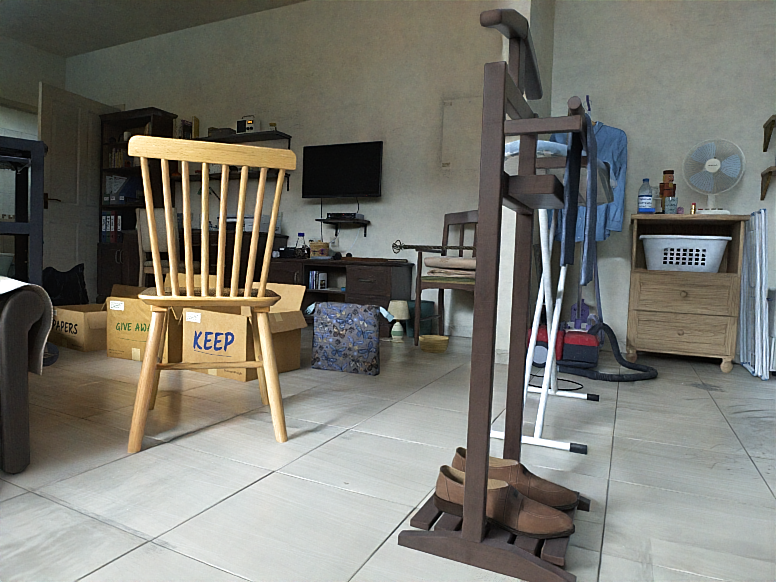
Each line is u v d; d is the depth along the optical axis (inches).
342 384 91.94
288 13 180.19
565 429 70.87
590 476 55.00
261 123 186.77
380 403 80.70
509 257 115.09
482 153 36.47
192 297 59.19
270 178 185.85
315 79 176.32
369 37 166.97
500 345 116.65
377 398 83.54
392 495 49.15
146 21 195.24
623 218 136.77
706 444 66.08
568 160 37.80
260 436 63.79
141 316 102.73
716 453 62.77
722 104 125.81
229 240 161.63
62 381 85.30
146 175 55.86
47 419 65.96
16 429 49.02
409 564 37.84
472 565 37.78
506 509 39.77
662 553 40.07
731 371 115.74
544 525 38.63
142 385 57.83
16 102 215.78
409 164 162.59
